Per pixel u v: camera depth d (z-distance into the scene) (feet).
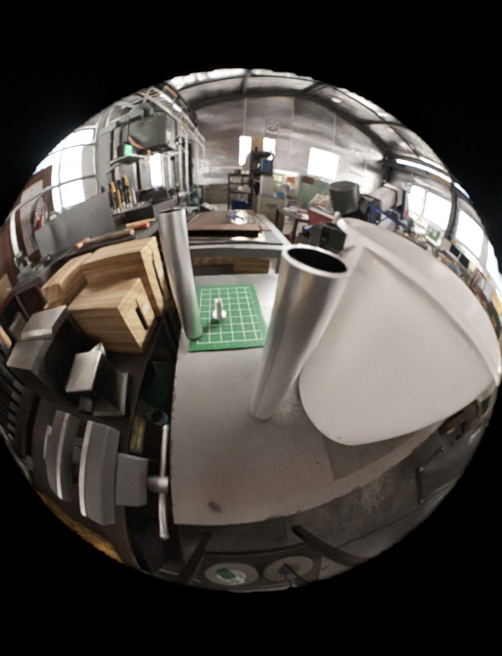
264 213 8.129
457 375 0.166
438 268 0.506
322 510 1.913
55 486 0.224
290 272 0.268
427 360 0.229
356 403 0.475
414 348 0.254
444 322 0.177
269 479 0.627
